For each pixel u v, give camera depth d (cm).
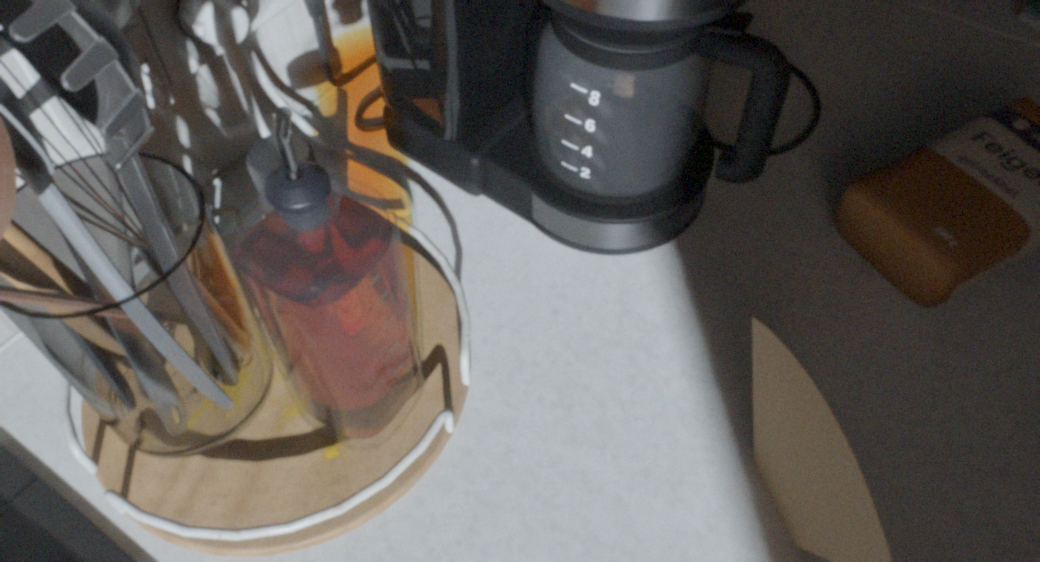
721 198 65.4
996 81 73.4
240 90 64.5
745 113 53.6
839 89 73.0
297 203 36.8
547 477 51.3
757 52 49.8
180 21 55.6
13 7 30.7
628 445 52.6
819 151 68.4
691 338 57.5
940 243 55.1
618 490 50.8
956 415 53.8
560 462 51.9
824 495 43.9
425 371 54.6
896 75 74.1
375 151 68.9
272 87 64.5
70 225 34.7
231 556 48.6
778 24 78.7
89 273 44.8
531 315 58.7
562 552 48.6
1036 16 77.0
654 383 55.3
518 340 57.5
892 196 57.9
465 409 54.2
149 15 53.6
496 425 53.5
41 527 49.4
